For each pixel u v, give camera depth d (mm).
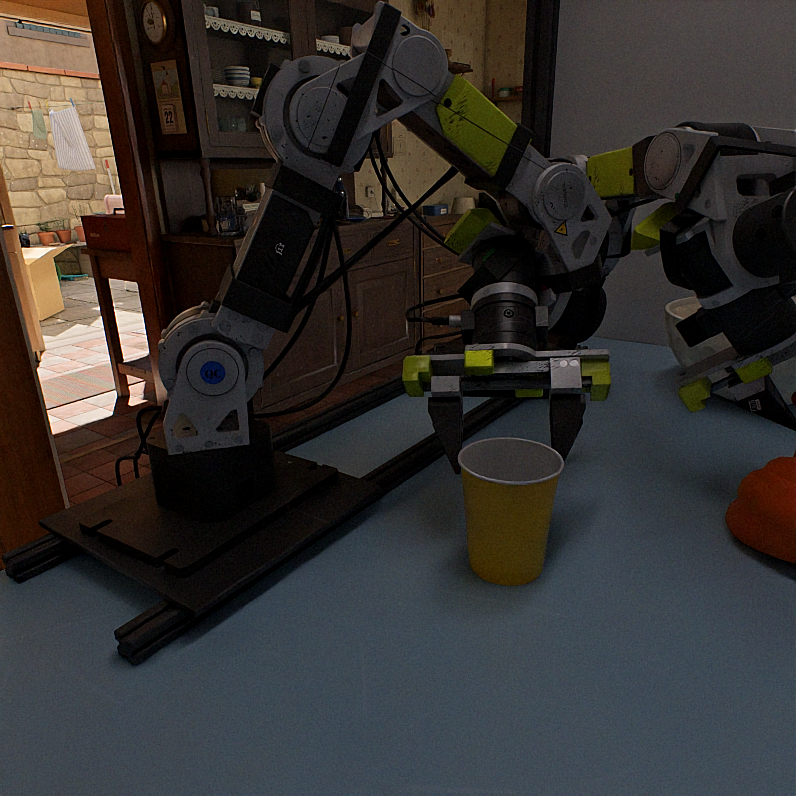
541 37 1008
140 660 404
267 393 2886
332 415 755
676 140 486
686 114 958
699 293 516
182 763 338
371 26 431
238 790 323
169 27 2414
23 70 6715
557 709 365
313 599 461
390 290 3522
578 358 488
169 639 420
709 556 503
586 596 459
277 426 3027
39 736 357
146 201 2719
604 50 998
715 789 319
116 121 2630
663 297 1054
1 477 1246
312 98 425
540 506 446
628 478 628
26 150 6885
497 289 518
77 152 6286
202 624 439
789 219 418
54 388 3607
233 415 535
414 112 461
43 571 500
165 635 418
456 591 467
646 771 329
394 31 425
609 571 486
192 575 448
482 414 744
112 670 402
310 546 526
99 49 2553
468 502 464
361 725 357
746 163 466
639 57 973
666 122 977
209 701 376
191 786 326
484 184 509
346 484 572
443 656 405
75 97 7185
